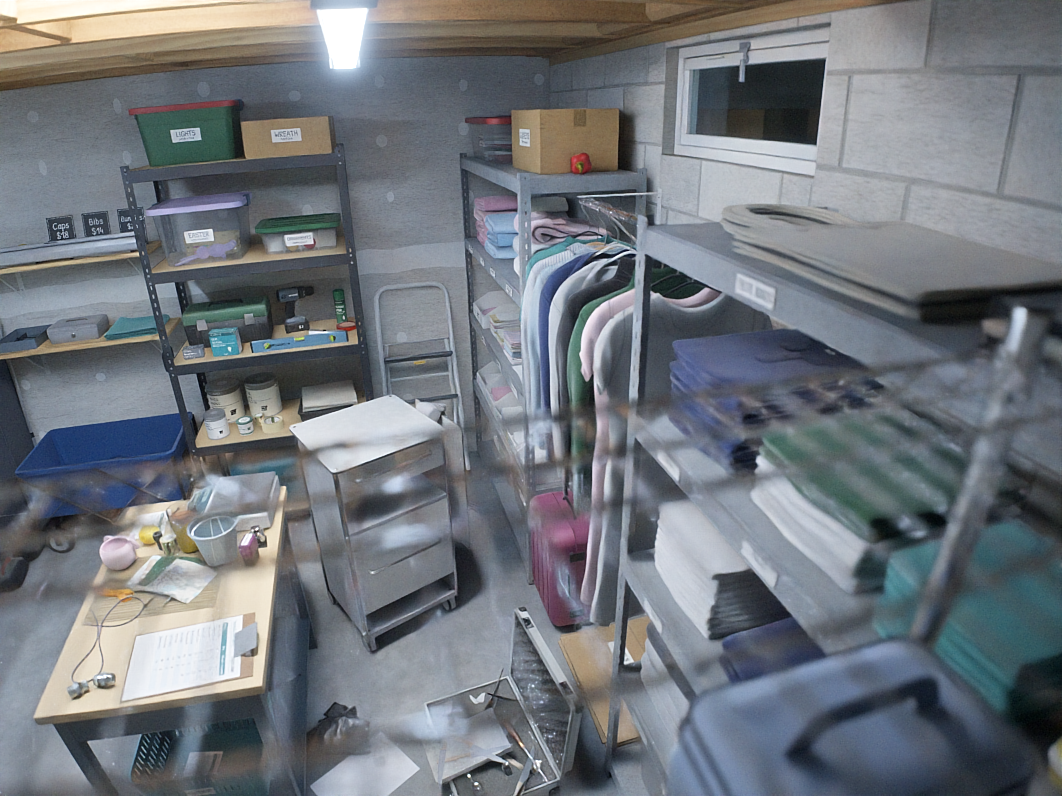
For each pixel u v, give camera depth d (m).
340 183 2.628
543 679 1.967
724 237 1.120
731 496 1.095
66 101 2.600
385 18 1.645
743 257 0.972
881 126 1.187
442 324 3.521
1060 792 0.136
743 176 1.673
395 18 1.651
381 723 2.152
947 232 1.078
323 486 2.234
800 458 0.954
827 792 0.375
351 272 2.794
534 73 3.096
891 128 1.163
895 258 0.826
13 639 0.190
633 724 0.165
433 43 2.406
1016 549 0.756
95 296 2.978
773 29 1.450
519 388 2.535
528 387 2.184
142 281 3.013
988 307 0.706
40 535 0.291
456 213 3.290
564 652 2.430
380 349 3.384
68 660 0.183
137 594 1.686
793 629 1.236
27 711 2.124
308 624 2.367
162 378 3.234
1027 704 0.616
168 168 2.426
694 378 1.241
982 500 0.446
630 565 0.224
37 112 2.582
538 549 2.528
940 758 0.148
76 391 3.135
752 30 1.527
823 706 0.436
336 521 2.231
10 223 2.733
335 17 0.915
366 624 2.358
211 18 1.534
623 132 2.382
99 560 2.957
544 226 2.243
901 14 1.083
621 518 1.674
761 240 0.937
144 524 0.302
